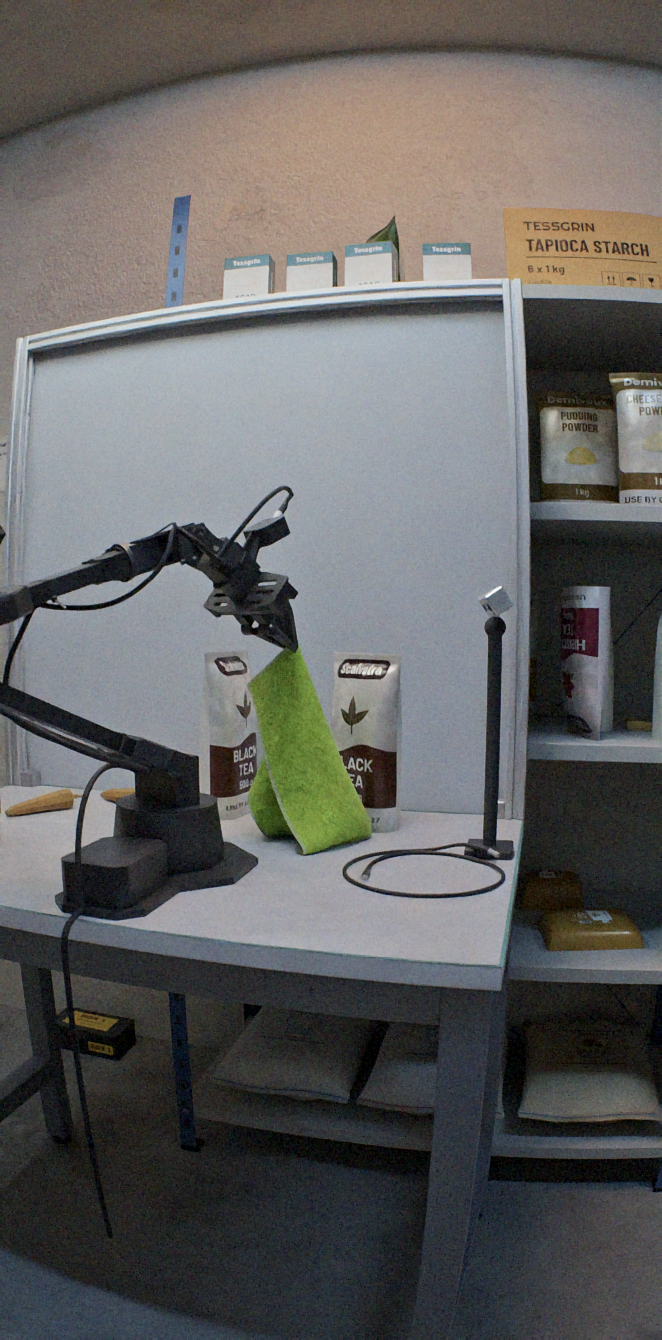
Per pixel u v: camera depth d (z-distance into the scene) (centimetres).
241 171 179.5
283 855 107.2
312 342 129.9
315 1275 116.7
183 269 138.8
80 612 144.6
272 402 132.6
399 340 126.4
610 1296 102.5
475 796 130.3
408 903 88.6
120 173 187.2
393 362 127.1
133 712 143.7
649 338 138.9
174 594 139.8
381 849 110.3
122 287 189.8
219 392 134.6
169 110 182.2
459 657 129.0
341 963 74.5
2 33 125.7
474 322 123.2
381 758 118.0
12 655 89.4
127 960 81.3
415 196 170.5
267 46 164.6
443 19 145.3
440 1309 77.0
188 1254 120.7
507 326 119.2
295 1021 172.5
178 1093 154.7
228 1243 125.2
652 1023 174.4
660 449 128.8
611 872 175.0
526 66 157.8
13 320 198.2
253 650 137.2
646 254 125.5
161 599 140.5
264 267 145.0
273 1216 134.4
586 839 175.8
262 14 143.7
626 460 131.8
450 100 164.7
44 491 144.6
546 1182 142.4
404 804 133.3
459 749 130.3
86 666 145.3
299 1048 160.5
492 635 104.3
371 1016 75.3
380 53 166.5
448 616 128.9
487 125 163.7
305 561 133.7
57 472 143.6
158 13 135.2
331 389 130.0
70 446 142.5
